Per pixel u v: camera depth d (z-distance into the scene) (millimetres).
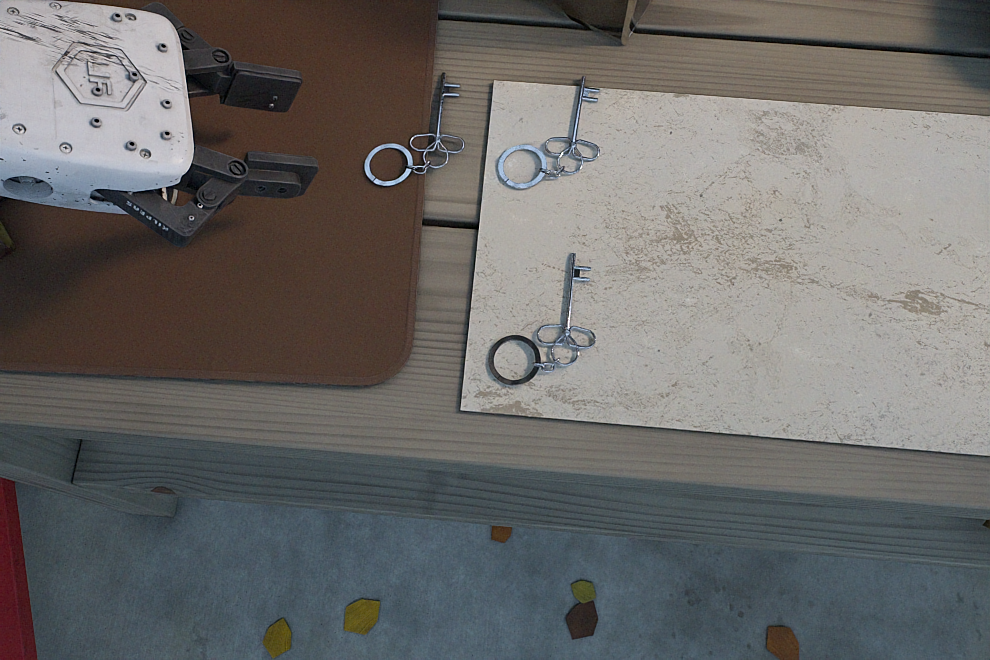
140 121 440
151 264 542
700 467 507
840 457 508
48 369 523
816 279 537
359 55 584
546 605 1309
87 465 1026
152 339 528
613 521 1001
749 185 556
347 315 531
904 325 528
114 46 450
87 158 421
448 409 518
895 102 575
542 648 1291
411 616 1306
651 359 523
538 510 1006
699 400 516
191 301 535
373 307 532
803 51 587
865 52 586
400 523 1346
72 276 540
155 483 1020
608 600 1310
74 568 1331
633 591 1313
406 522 1346
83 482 1021
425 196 559
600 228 548
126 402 521
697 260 541
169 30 470
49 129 416
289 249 544
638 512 1004
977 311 530
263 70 504
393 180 554
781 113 570
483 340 528
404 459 513
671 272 539
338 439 514
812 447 509
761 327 528
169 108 450
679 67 584
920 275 537
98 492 1094
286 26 591
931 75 581
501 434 514
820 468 506
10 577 1193
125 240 547
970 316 529
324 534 1342
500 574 1322
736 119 569
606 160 562
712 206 552
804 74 582
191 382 525
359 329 528
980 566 985
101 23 453
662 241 545
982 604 1303
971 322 528
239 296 535
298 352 525
